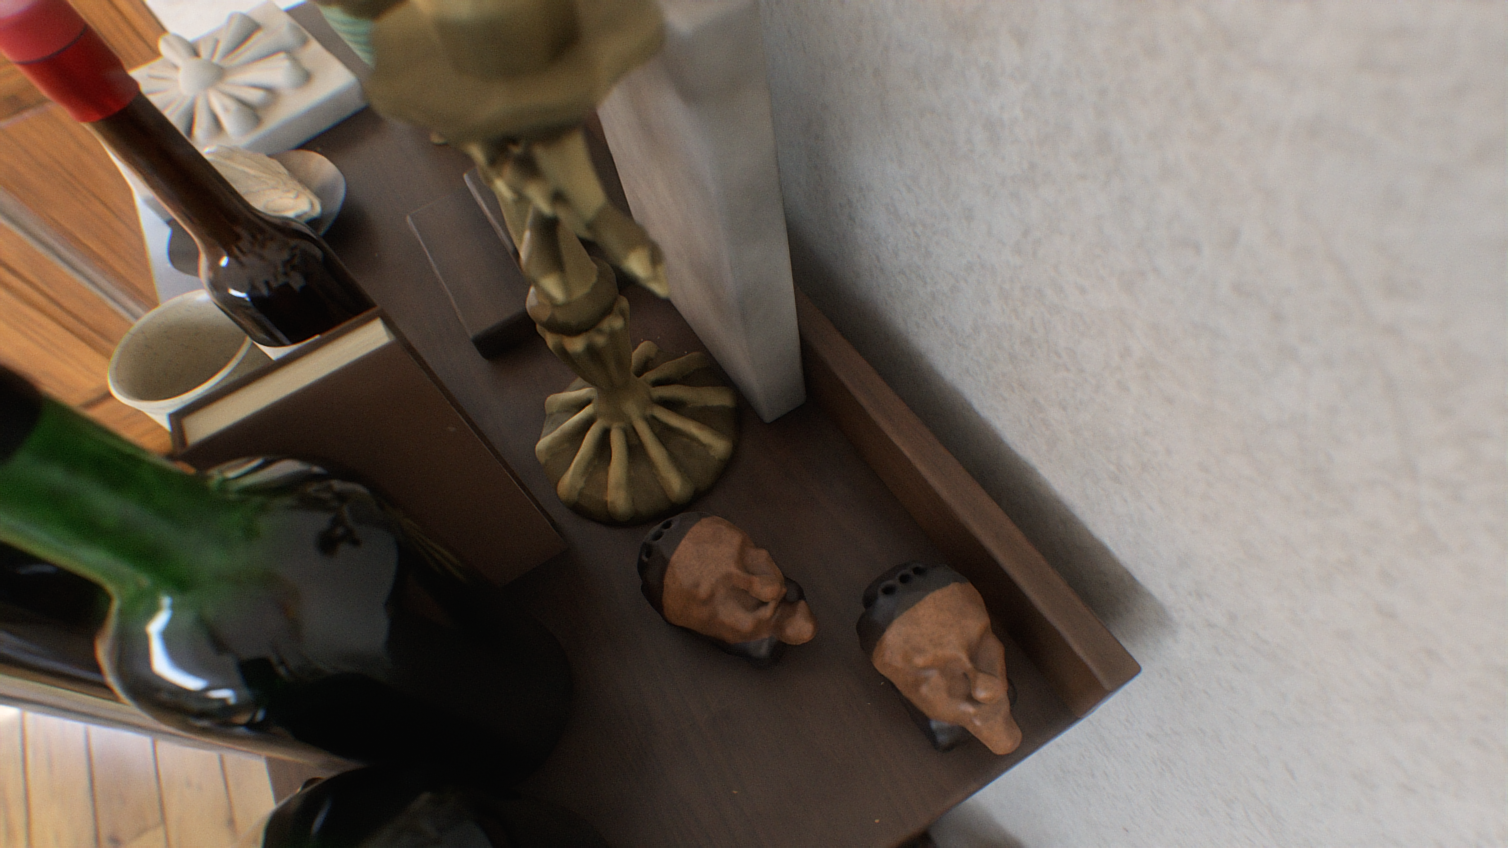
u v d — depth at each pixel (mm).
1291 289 182
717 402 404
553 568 391
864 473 392
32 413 149
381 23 154
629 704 352
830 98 323
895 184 314
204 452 241
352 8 189
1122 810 460
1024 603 305
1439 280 153
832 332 373
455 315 488
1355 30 143
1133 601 322
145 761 1704
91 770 1715
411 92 145
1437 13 132
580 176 173
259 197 517
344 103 605
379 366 251
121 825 1641
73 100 252
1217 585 266
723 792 328
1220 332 207
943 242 305
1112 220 220
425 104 142
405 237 532
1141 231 212
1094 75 199
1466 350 155
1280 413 203
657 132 299
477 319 452
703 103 245
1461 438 165
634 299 472
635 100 303
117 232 1664
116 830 1637
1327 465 199
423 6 133
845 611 358
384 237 536
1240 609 261
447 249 486
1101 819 502
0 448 144
